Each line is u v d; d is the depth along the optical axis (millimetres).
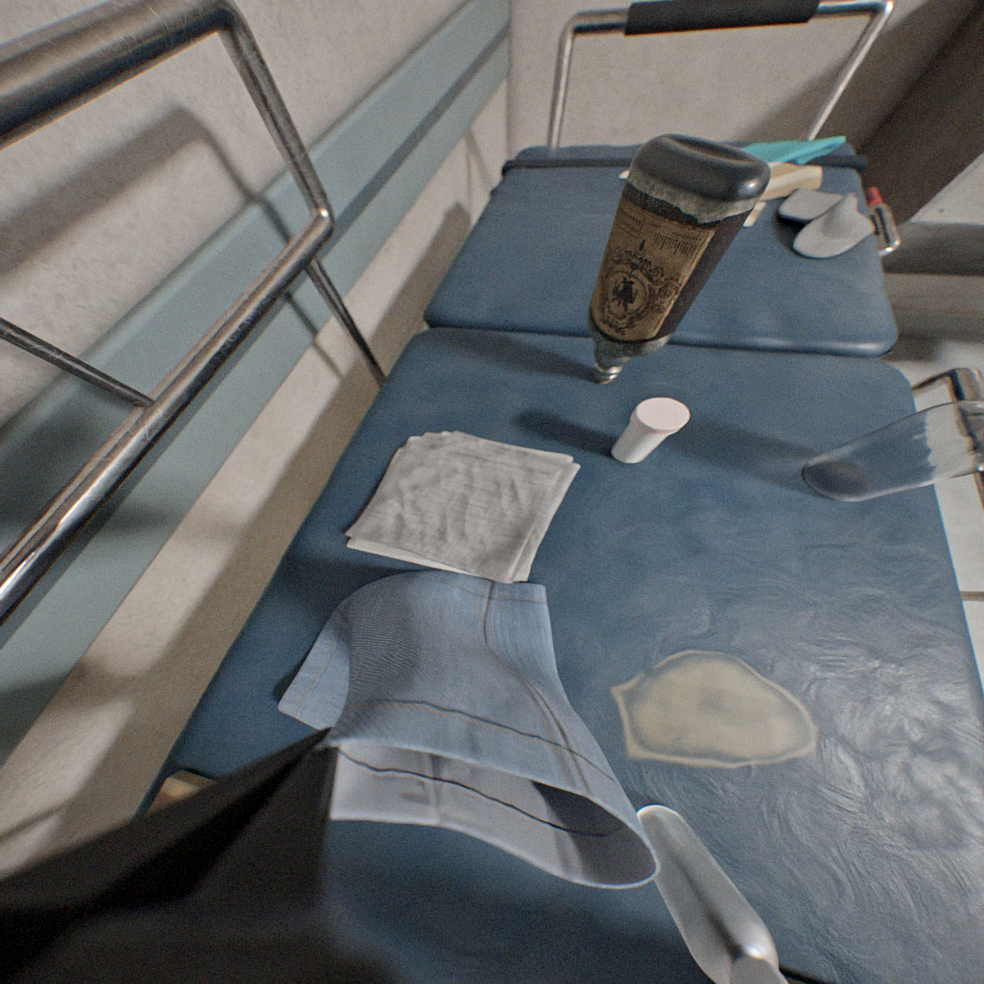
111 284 262
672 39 747
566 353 381
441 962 190
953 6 647
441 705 108
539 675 214
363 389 627
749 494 292
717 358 363
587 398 351
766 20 473
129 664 356
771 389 336
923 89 704
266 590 298
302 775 67
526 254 468
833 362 344
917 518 271
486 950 190
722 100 818
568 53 534
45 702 279
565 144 954
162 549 356
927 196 623
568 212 504
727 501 291
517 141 968
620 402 345
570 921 192
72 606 278
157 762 423
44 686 275
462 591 269
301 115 370
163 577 365
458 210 797
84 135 229
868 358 364
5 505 227
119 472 211
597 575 273
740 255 428
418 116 528
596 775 118
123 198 255
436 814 103
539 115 907
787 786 209
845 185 475
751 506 287
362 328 575
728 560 270
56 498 194
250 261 340
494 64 722
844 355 366
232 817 60
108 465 206
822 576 259
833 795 205
